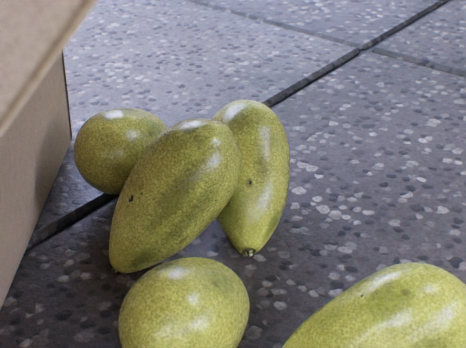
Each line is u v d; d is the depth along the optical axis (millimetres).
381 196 501
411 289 326
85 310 408
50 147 502
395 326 320
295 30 760
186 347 315
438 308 322
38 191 475
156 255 419
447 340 321
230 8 807
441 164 535
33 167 462
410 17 782
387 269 341
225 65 680
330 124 586
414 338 319
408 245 456
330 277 431
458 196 501
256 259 445
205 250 452
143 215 408
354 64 681
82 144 455
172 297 320
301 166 533
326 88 640
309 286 424
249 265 440
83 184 513
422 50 706
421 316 320
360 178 520
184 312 317
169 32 747
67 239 461
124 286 424
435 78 655
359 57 694
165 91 635
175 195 403
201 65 680
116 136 451
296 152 550
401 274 333
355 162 538
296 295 418
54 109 510
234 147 415
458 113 600
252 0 828
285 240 460
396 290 327
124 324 326
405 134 572
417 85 644
